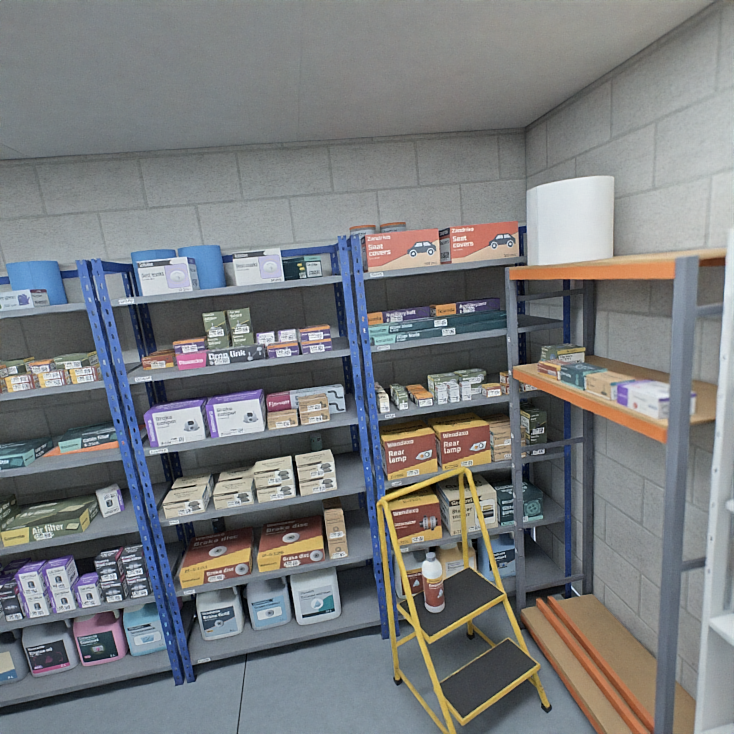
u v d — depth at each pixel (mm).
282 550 2141
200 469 2403
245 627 2280
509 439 2174
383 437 2122
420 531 2198
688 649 1707
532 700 1873
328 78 1513
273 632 2228
